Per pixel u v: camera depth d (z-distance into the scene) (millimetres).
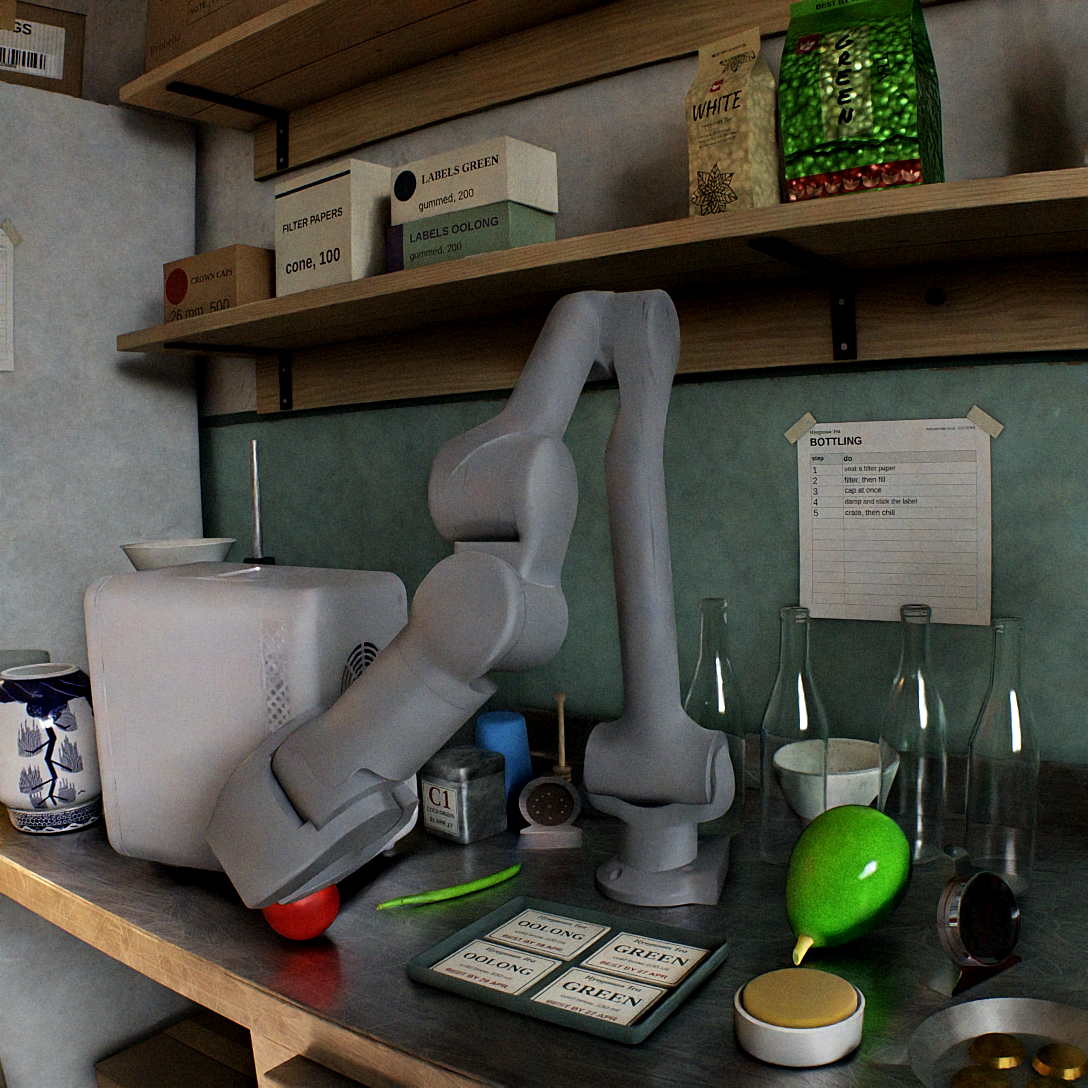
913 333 958
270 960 714
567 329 668
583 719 1211
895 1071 536
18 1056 1292
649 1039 597
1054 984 611
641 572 789
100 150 1413
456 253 1071
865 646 1026
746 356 1062
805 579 1056
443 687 576
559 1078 557
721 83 896
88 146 1395
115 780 869
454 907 813
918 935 710
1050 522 910
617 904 809
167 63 1247
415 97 1293
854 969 668
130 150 1456
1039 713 927
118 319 1458
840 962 681
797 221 788
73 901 825
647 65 1105
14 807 964
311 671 802
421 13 1127
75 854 920
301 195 1225
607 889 823
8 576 1321
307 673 801
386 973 696
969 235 803
